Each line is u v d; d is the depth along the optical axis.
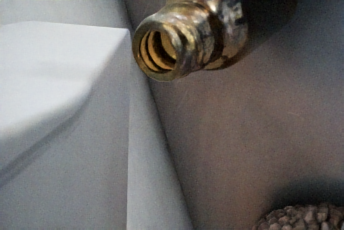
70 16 0.181
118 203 0.057
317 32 0.157
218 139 0.200
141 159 0.213
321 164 0.178
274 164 0.190
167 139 0.218
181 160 0.218
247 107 0.185
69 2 0.180
